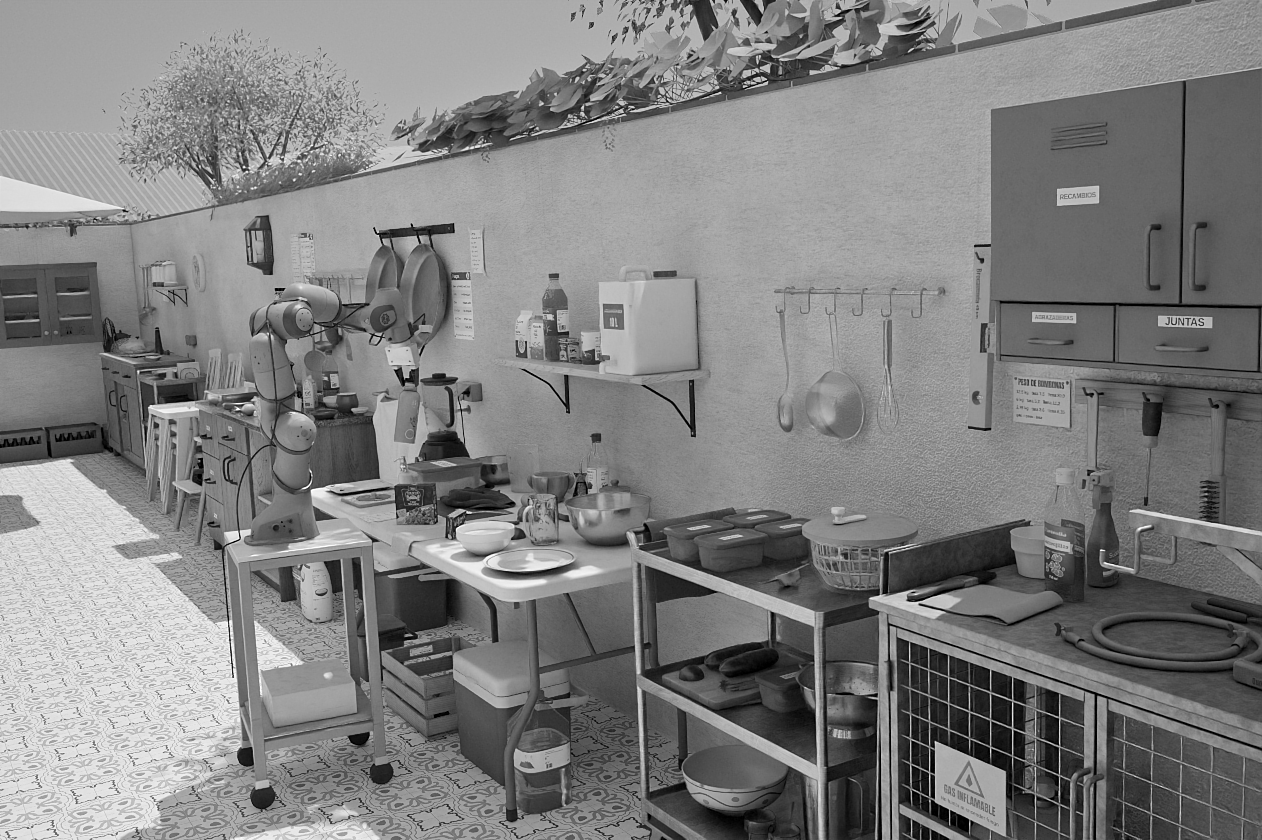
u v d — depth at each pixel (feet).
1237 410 7.379
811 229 10.598
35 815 12.230
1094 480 7.771
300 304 12.272
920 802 8.203
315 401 21.441
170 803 12.380
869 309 10.084
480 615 17.569
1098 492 7.814
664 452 12.967
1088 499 8.429
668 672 10.881
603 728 13.876
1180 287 6.736
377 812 11.994
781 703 9.955
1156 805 8.214
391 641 15.632
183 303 32.094
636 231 12.992
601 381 13.945
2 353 35.828
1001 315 7.868
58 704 15.346
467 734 13.077
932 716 8.384
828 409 10.649
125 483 31.033
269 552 11.955
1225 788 7.764
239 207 26.415
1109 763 6.516
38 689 15.929
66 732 14.402
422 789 12.473
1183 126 6.624
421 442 17.825
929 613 7.512
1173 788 8.088
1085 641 6.884
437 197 17.353
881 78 9.699
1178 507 7.845
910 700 7.785
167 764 13.356
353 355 21.093
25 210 25.541
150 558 22.887
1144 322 6.990
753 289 11.378
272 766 13.191
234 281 27.411
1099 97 7.036
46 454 35.652
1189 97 6.565
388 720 14.377
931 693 8.347
